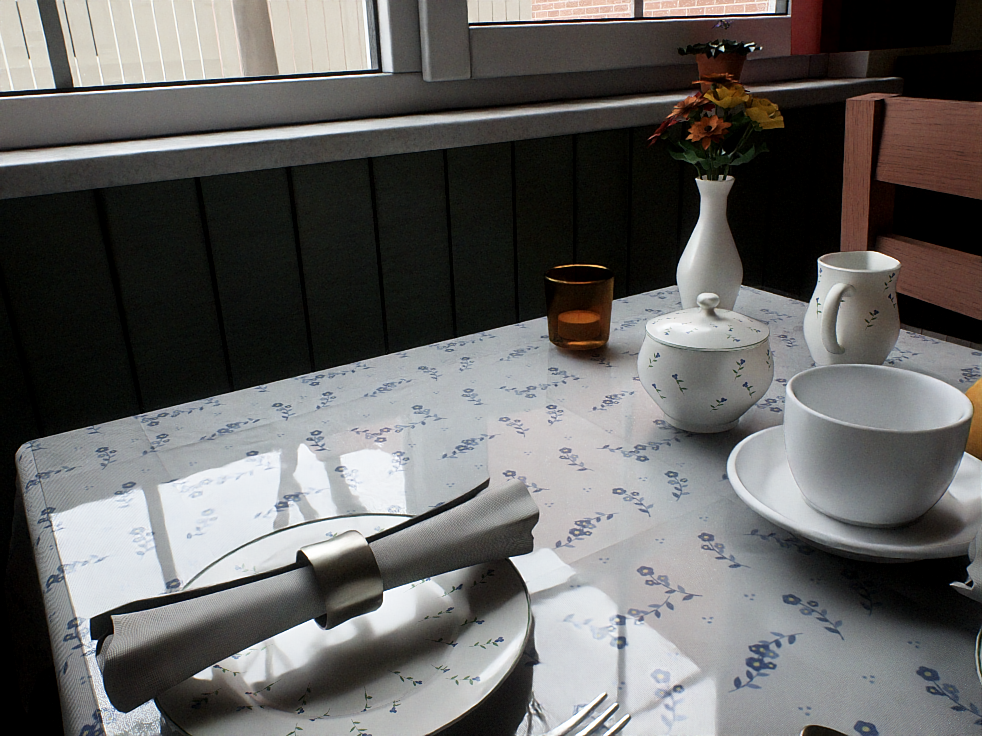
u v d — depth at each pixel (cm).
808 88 123.4
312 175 92.6
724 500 50.0
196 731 31.7
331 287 97.7
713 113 114.8
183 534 48.9
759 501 44.6
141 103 88.2
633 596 41.9
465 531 38.8
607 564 44.5
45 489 54.7
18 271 80.1
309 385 69.6
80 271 82.9
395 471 55.0
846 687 35.5
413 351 76.2
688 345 53.7
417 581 41.5
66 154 78.0
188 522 50.1
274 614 34.3
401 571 37.1
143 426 63.3
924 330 169.3
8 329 81.1
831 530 43.3
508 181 106.4
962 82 148.4
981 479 45.6
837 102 127.7
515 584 39.4
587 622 40.1
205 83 93.6
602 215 116.2
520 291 112.5
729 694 35.4
